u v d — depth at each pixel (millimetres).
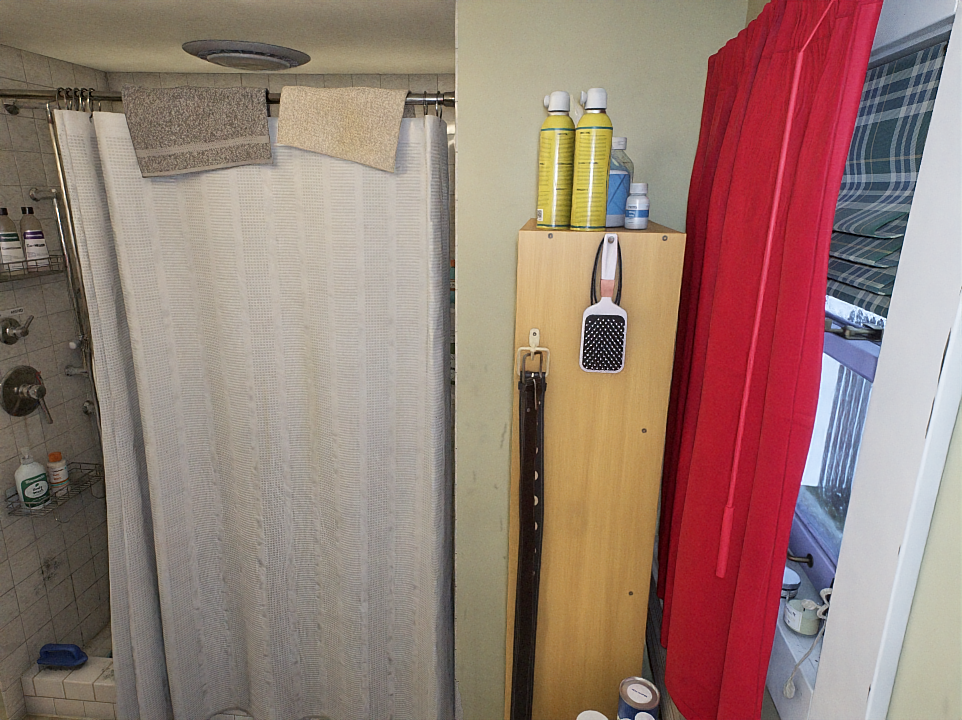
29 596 2159
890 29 677
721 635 966
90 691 2124
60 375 2233
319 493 1805
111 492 1762
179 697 1931
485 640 1800
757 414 861
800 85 767
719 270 910
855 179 804
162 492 1777
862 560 675
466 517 1695
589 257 1032
